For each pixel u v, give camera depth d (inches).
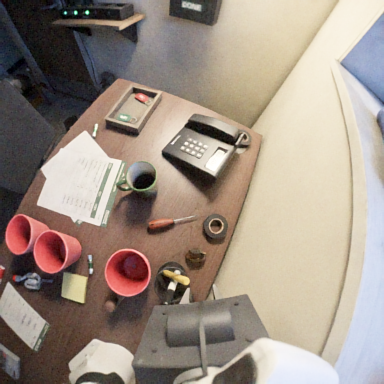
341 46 8.55
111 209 17.27
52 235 13.20
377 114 6.55
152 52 28.63
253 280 10.50
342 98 7.36
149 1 18.28
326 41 11.37
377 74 7.33
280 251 9.31
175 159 19.15
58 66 40.12
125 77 38.08
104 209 17.15
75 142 19.12
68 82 47.35
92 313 13.56
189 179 19.65
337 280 4.64
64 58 36.04
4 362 7.95
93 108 21.15
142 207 17.92
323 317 4.31
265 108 31.06
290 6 12.85
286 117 17.54
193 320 4.61
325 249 6.01
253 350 2.21
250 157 21.85
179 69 30.84
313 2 10.92
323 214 7.07
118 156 19.35
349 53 7.61
